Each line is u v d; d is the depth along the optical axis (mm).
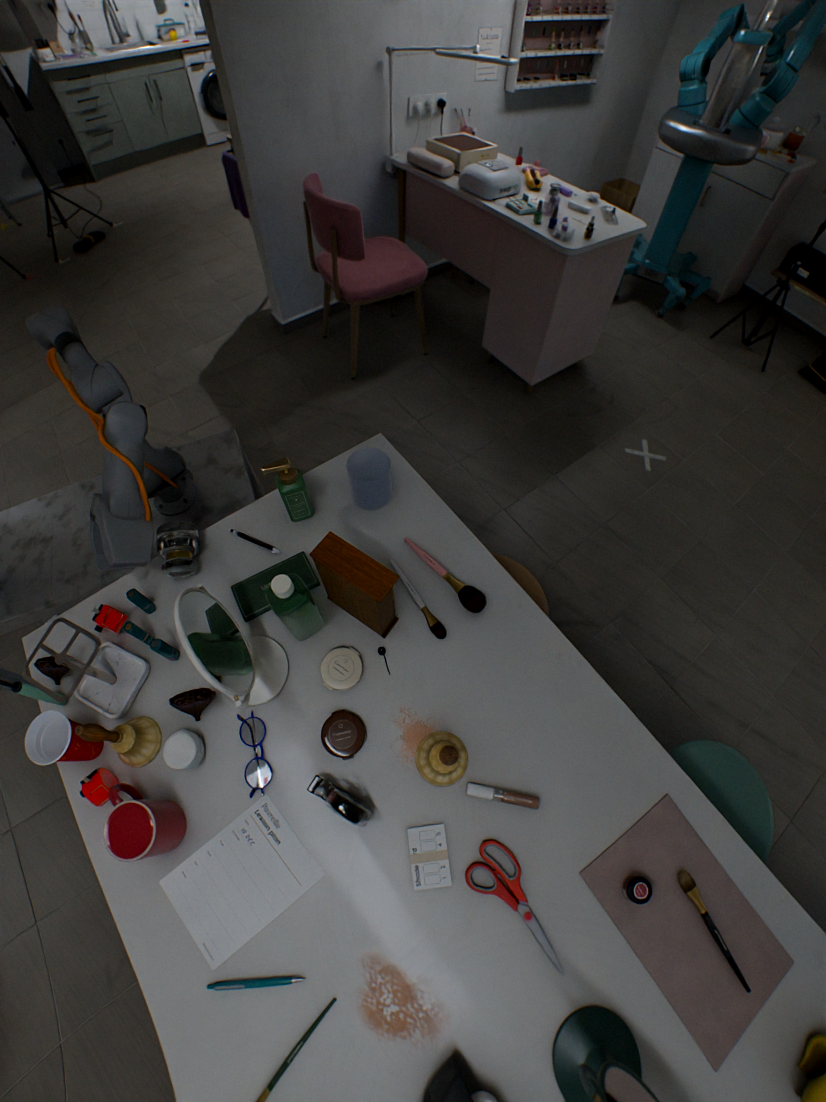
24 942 1032
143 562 688
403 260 1904
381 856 600
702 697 1434
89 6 3221
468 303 2541
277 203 1829
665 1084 456
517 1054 472
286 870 586
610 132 2577
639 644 1533
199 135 4048
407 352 2299
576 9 1807
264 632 768
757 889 561
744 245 2320
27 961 1012
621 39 2092
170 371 2230
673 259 2429
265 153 1638
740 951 520
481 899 571
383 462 960
